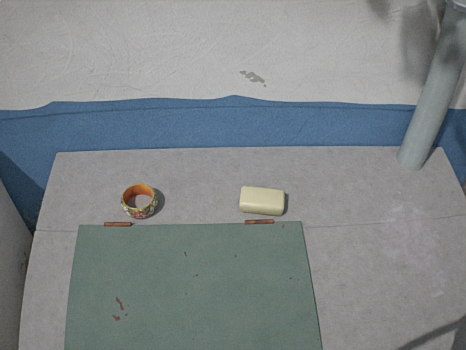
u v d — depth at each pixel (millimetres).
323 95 895
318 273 768
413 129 892
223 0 706
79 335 646
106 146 975
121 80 830
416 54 805
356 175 946
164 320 684
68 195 875
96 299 702
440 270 765
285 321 691
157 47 776
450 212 874
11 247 1069
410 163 948
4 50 720
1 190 1027
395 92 891
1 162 985
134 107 887
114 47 765
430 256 790
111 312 686
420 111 849
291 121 951
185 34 758
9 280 1020
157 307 701
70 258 765
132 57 788
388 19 738
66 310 685
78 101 860
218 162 959
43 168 1018
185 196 887
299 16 738
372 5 714
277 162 966
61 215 836
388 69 840
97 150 983
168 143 982
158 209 861
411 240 821
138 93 861
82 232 802
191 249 789
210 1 706
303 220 854
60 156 957
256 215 859
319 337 669
